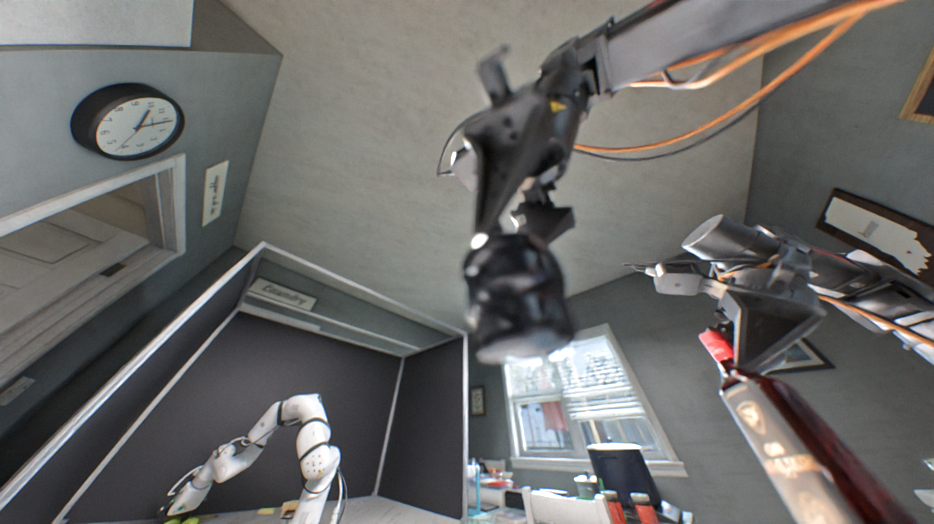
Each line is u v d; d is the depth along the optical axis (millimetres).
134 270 1133
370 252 2155
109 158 613
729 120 1227
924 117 635
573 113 160
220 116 944
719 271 275
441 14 931
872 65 692
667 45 162
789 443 135
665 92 1136
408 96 1170
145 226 1661
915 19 551
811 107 942
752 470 1235
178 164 891
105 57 489
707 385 1563
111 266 1072
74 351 1018
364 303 2854
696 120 1235
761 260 225
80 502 764
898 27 589
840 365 1199
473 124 132
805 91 928
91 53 462
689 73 1069
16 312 794
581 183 1568
